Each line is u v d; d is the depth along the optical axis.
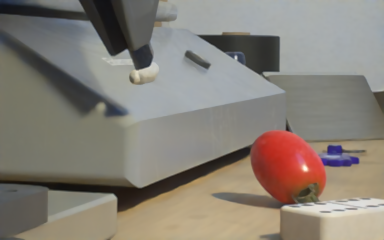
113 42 0.434
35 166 0.459
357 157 0.672
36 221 0.326
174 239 0.399
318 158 0.480
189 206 0.484
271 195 0.484
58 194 0.397
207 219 0.447
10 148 0.462
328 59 1.844
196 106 0.548
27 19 0.517
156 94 0.520
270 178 0.478
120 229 0.420
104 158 0.451
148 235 0.407
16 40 0.466
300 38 1.856
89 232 0.375
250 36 1.389
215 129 0.579
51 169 0.457
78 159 0.454
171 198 0.509
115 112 0.451
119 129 0.449
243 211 0.471
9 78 0.462
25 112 0.460
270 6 1.869
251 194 0.527
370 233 0.394
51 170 0.457
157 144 0.476
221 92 0.630
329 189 0.550
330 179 0.593
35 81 0.458
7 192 0.326
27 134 0.460
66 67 0.468
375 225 0.396
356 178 0.599
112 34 0.434
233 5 1.886
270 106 0.729
